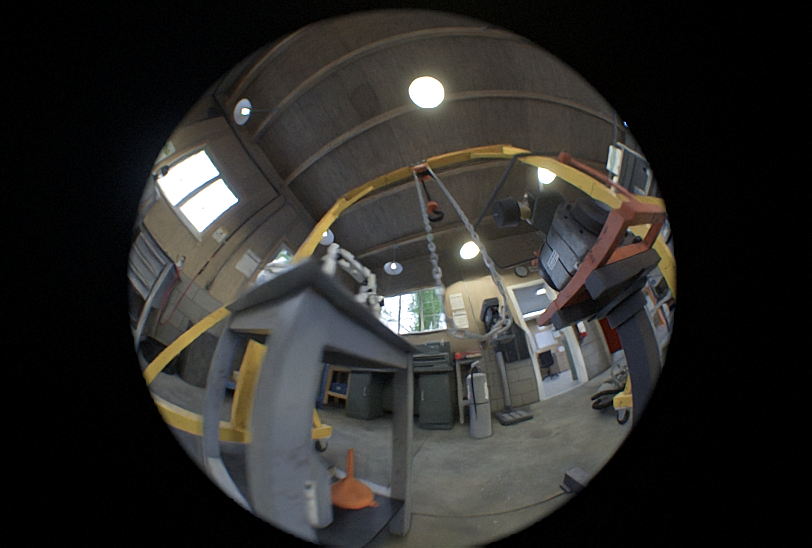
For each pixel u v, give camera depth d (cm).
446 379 148.7
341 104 124.1
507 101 96.4
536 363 156.2
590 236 16.3
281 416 7.9
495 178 214.1
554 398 106.9
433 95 88.8
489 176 213.4
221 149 74.3
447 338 241.4
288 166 193.9
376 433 105.8
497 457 44.1
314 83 80.9
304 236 267.9
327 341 17.1
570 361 159.9
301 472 5.8
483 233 320.1
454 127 155.2
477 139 164.5
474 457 51.8
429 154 196.9
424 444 82.8
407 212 291.1
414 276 356.7
